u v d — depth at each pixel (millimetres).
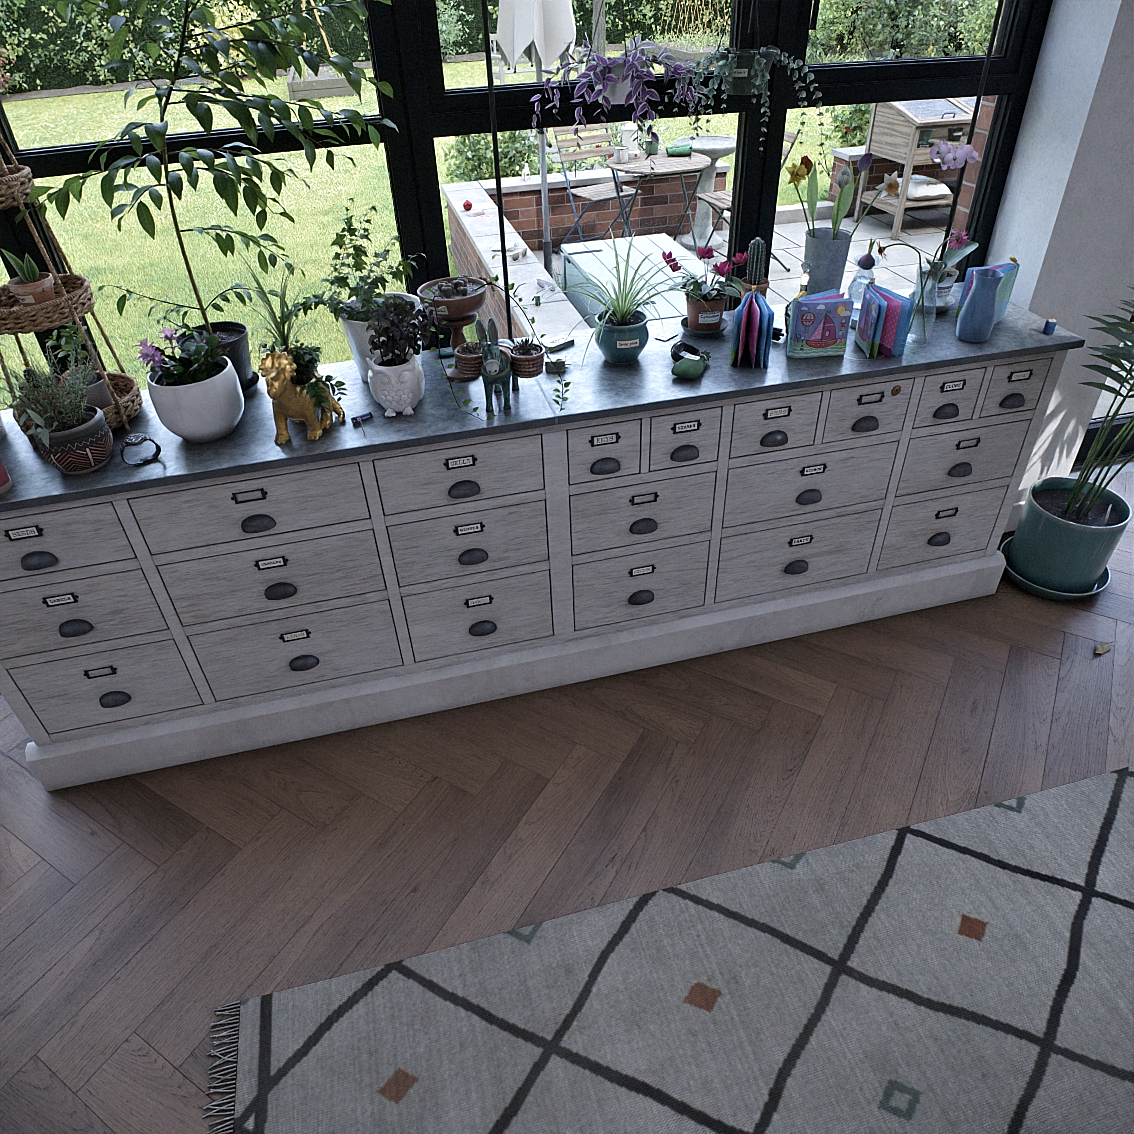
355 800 2064
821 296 1992
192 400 1697
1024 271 2317
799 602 2414
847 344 2090
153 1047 1596
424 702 2265
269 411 1905
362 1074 1542
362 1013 1634
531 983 1672
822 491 2198
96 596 1840
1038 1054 1517
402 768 2141
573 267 3855
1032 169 2217
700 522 2157
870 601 2480
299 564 1925
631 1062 1543
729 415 1973
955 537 2445
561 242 5837
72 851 1968
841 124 6663
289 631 2037
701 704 2281
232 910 1831
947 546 2460
